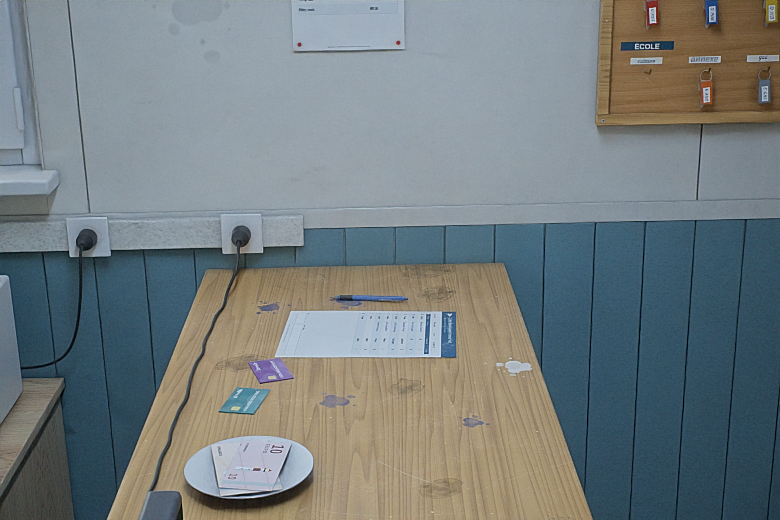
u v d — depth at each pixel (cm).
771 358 243.9
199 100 225.4
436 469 155.9
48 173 226.5
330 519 144.4
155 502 96.0
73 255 231.4
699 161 231.3
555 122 227.9
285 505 147.8
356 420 170.1
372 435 165.5
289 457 157.3
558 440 163.1
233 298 219.4
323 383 182.5
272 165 229.7
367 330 202.6
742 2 219.0
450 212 232.8
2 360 220.3
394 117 227.1
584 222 234.0
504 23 221.8
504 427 167.2
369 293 220.7
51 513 233.7
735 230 235.0
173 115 226.3
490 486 151.4
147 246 232.1
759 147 230.1
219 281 228.6
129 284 236.5
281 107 226.1
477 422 168.8
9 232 230.7
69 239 230.4
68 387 243.4
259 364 189.5
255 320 208.5
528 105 226.8
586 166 230.8
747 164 231.2
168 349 241.2
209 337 201.3
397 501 148.2
